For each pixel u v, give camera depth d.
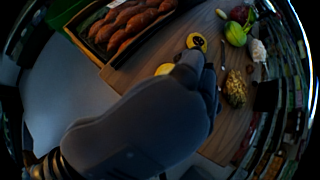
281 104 1.043
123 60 0.174
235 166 0.423
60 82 0.922
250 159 1.156
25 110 0.628
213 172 1.233
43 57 0.834
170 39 0.204
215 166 1.246
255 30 0.353
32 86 0.744
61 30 0.451
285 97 1.053
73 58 0.982
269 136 1.049
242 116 0.233
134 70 0.184
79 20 0.332
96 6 0.349
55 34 0.897
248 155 1.281
